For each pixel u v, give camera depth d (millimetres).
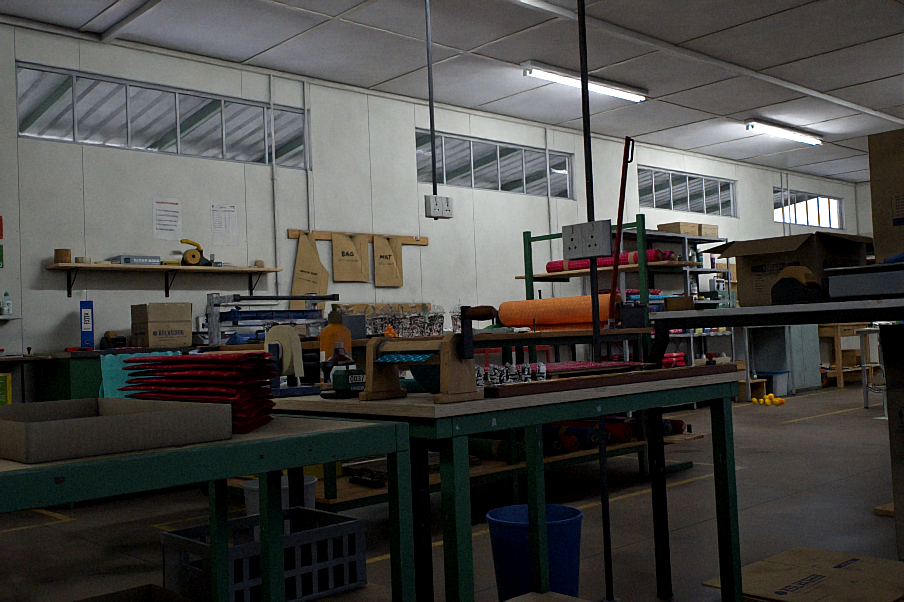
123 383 2070
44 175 5760
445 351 1341
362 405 1424
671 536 3884
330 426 1272
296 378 1712
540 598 2174
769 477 5268
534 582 2232
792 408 9398
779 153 11280
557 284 9106
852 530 3874
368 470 4143
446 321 8041
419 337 4150
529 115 8739
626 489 5055
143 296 6152
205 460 1063
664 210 10570
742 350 11480
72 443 1020
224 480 1654
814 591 2871
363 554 2259
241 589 2069
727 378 1845
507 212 8667
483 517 4443
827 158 11779
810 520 4096
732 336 10430
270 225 6864
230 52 6498
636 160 10160
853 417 8314
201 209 6483
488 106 8328
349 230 7369
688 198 10937
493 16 5982
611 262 5918
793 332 11442
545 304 5659
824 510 4300
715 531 3947
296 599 2119
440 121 8137
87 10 5602
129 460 1002
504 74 7324
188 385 1378
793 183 12682
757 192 11980
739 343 11440
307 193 7111
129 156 6145
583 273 6075
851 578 3001
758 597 2867
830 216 13531
